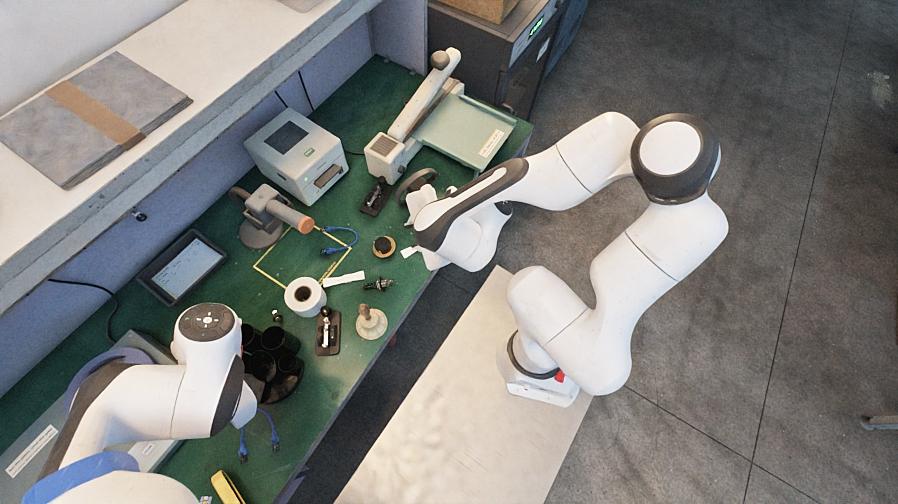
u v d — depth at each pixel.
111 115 0.684
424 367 1.744
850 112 2.593
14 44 0.672
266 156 1.053
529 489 0.861
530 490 0.860
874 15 3.094
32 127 0.666
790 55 2.829
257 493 0.844
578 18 2.446
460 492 0.852
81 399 0.455
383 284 1.035
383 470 0.864
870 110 2.609
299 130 1.097
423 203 0.925
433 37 1.363
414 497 0.844
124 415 0.474
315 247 1.109
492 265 1.981
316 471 1.548
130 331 0.910
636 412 1.700
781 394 1.764
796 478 1.618
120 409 0.472
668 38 2.859
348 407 1.657
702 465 1.621
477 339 1.003
